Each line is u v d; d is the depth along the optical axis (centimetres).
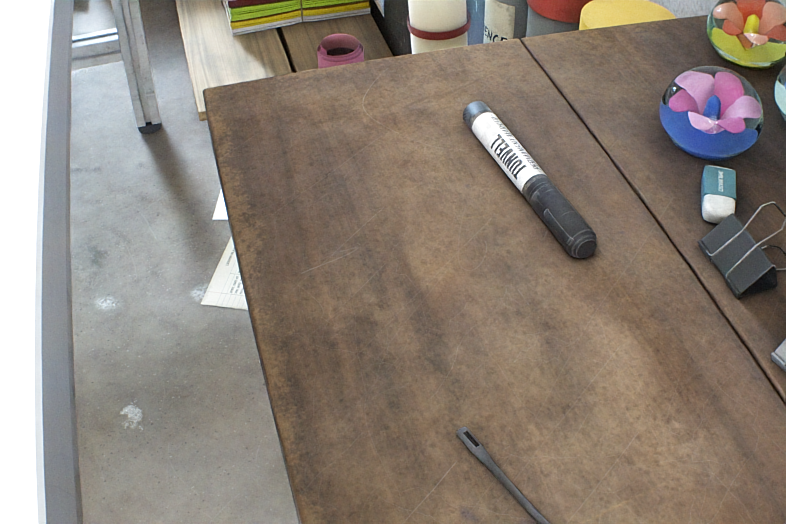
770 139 54.7
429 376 41.2
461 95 57.9
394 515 36.0
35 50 33.5
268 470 124.9
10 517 18.7
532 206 49.0
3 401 21.1
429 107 56.9
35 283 24.1
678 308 44.2
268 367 41.6
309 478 37.3
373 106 57.1
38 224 26.0
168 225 162.8
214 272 153.8
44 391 21.9
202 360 139.5
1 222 26.0
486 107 54.2
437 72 60.0
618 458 37.8
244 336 143.2
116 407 132.7
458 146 53.9
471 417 39.5
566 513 35.9
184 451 127.1
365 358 42.0
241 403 133.5
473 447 38.0
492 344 42.6
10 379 21.6
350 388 40.7
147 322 145.4
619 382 40.9
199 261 155.8
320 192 50.8
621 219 49.1
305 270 46.3
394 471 37.5
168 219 164.0
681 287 45.3
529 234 48.2
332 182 51.5
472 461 37.9
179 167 175.3
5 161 28.2
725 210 48.1
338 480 37.2
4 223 26.0
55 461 21.3
